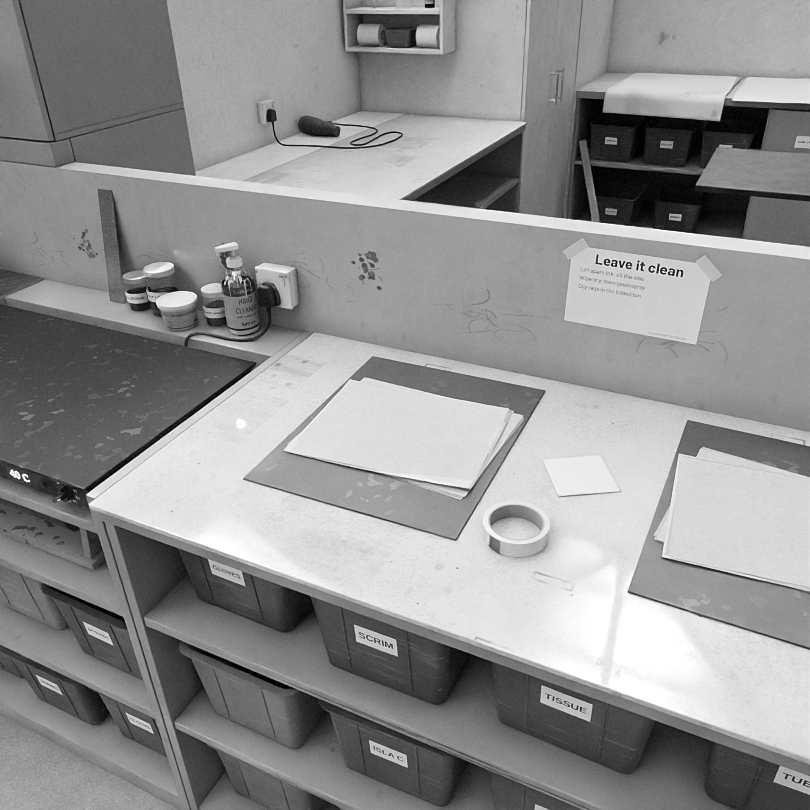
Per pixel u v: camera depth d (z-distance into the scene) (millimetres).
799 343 1230
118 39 1871
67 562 1442
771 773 927
